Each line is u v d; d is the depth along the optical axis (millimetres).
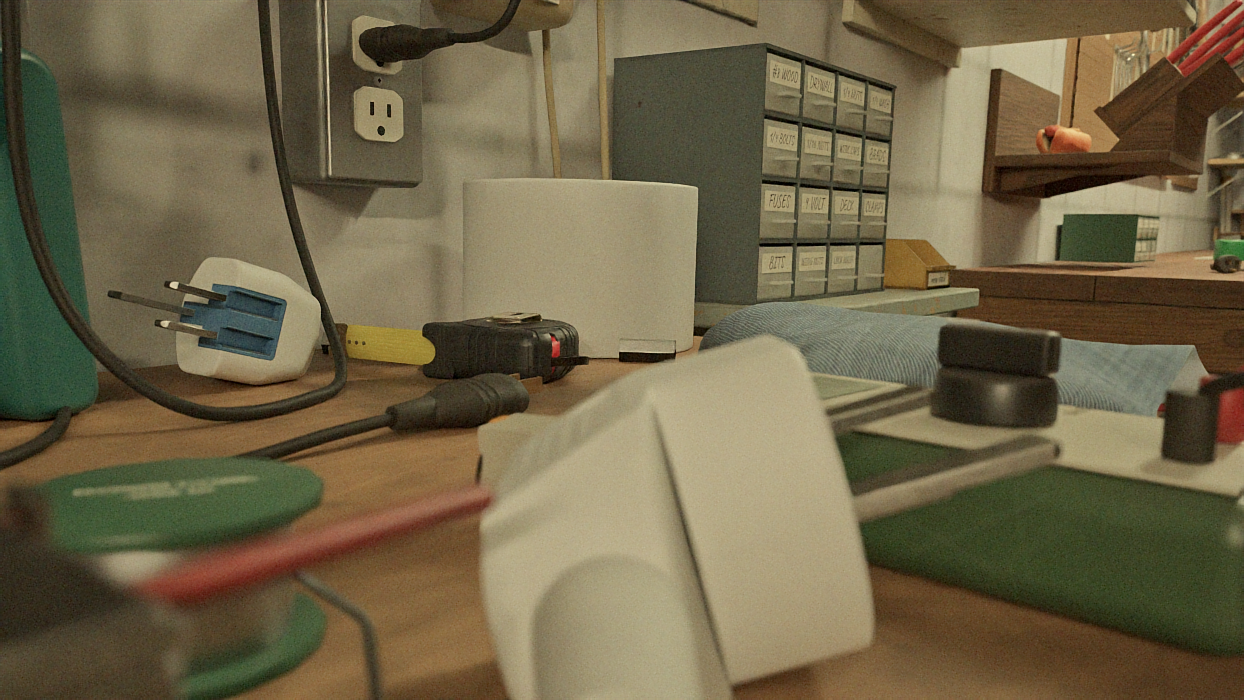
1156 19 1264
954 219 1569
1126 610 195
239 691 167
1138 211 2850
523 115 743
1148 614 192
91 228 498
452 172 690
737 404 159
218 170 549
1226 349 1346
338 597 177
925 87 1410
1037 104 1822
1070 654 191
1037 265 1790
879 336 415
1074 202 2212
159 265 527
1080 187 1889
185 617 166
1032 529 205
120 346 515
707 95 764
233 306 451
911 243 1072
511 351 479
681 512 162
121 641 65
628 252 585
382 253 646
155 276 526
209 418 376
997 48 1657
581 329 584
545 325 503
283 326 468
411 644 188
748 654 163
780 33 1052
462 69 688
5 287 363
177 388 460
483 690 171
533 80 748
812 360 408
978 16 1253
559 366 495
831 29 1150
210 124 543
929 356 404
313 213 601
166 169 526
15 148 353
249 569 80
